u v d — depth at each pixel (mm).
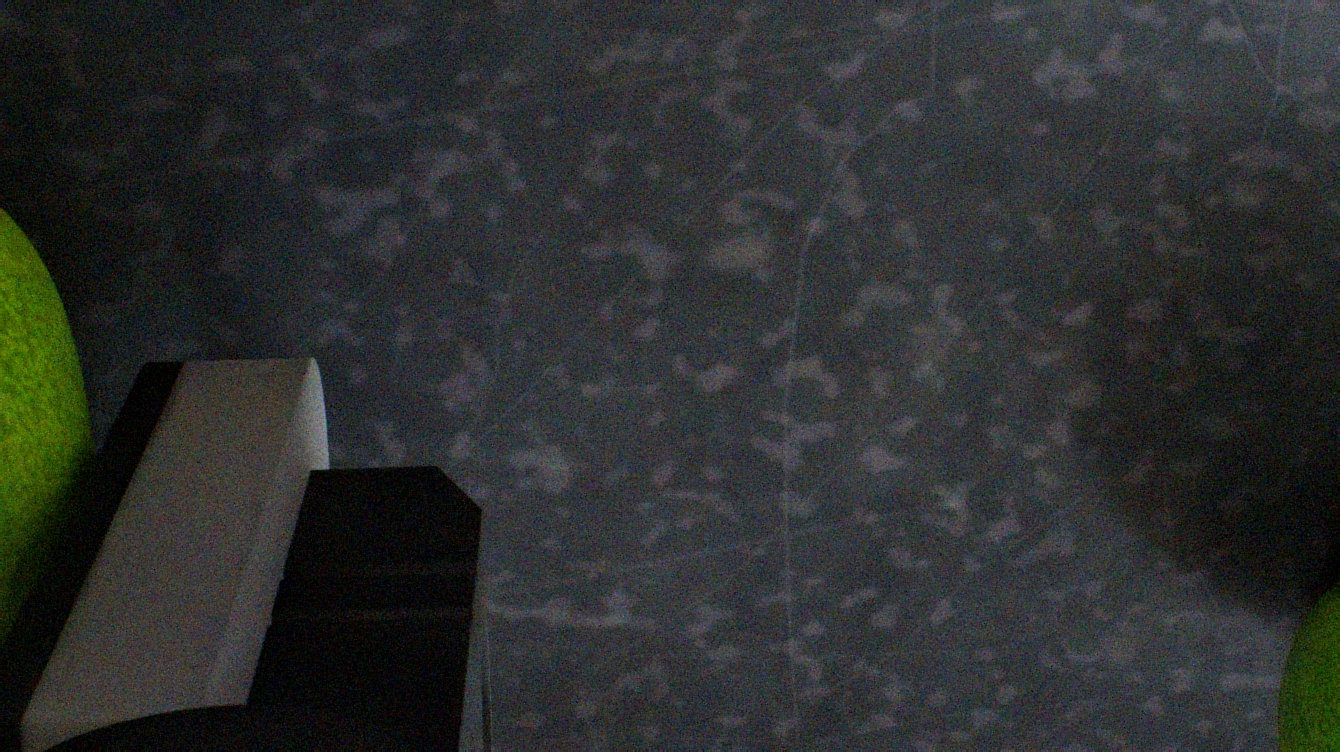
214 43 106
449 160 111
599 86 110
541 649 129
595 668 130
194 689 79
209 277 113
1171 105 114
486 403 119
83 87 107
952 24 110
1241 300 121
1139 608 132
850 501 125
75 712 77
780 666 131
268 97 108
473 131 110
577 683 130
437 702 87
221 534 90
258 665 90
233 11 105
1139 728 137
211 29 106
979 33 110
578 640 129
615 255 115
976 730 136
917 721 135
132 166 109
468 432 120
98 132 108
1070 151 115
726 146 112
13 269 98
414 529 101
